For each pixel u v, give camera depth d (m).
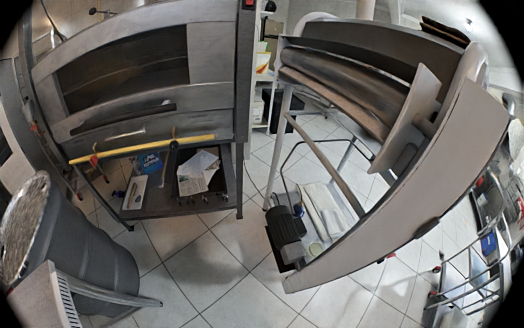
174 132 0.572
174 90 0.474
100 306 0.411
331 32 0.350
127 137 0.543
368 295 0.810
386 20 2.039
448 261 0.665
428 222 0.109
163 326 0.621
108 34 0.252
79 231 0.440
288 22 3.910
